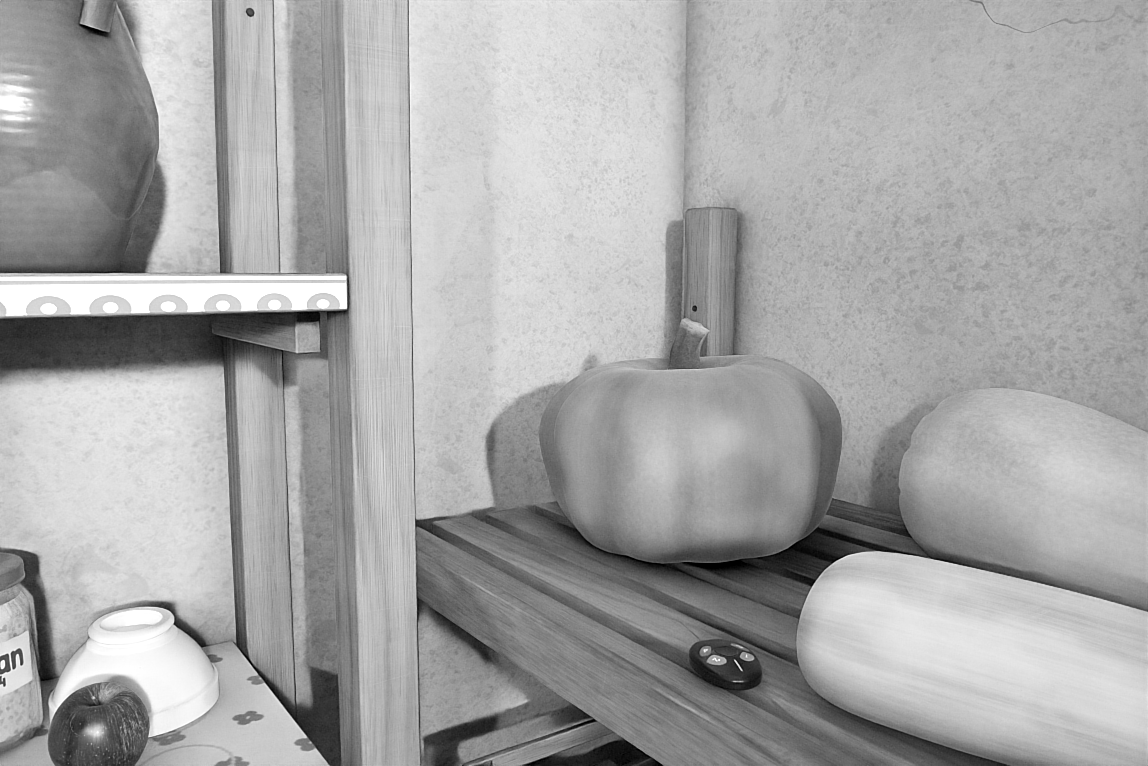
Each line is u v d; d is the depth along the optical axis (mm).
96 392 787
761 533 707
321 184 885
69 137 539
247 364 810
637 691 485
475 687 1050
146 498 820
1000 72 801
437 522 867
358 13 549
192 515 845
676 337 797
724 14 1076
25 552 766
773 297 1043
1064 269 767
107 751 606
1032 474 579
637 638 612
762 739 419
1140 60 704
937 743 444
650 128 1116
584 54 1048
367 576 591
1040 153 777
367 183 564
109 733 606
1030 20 775
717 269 1058
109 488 801
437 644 1014
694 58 1124
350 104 552
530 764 1109
